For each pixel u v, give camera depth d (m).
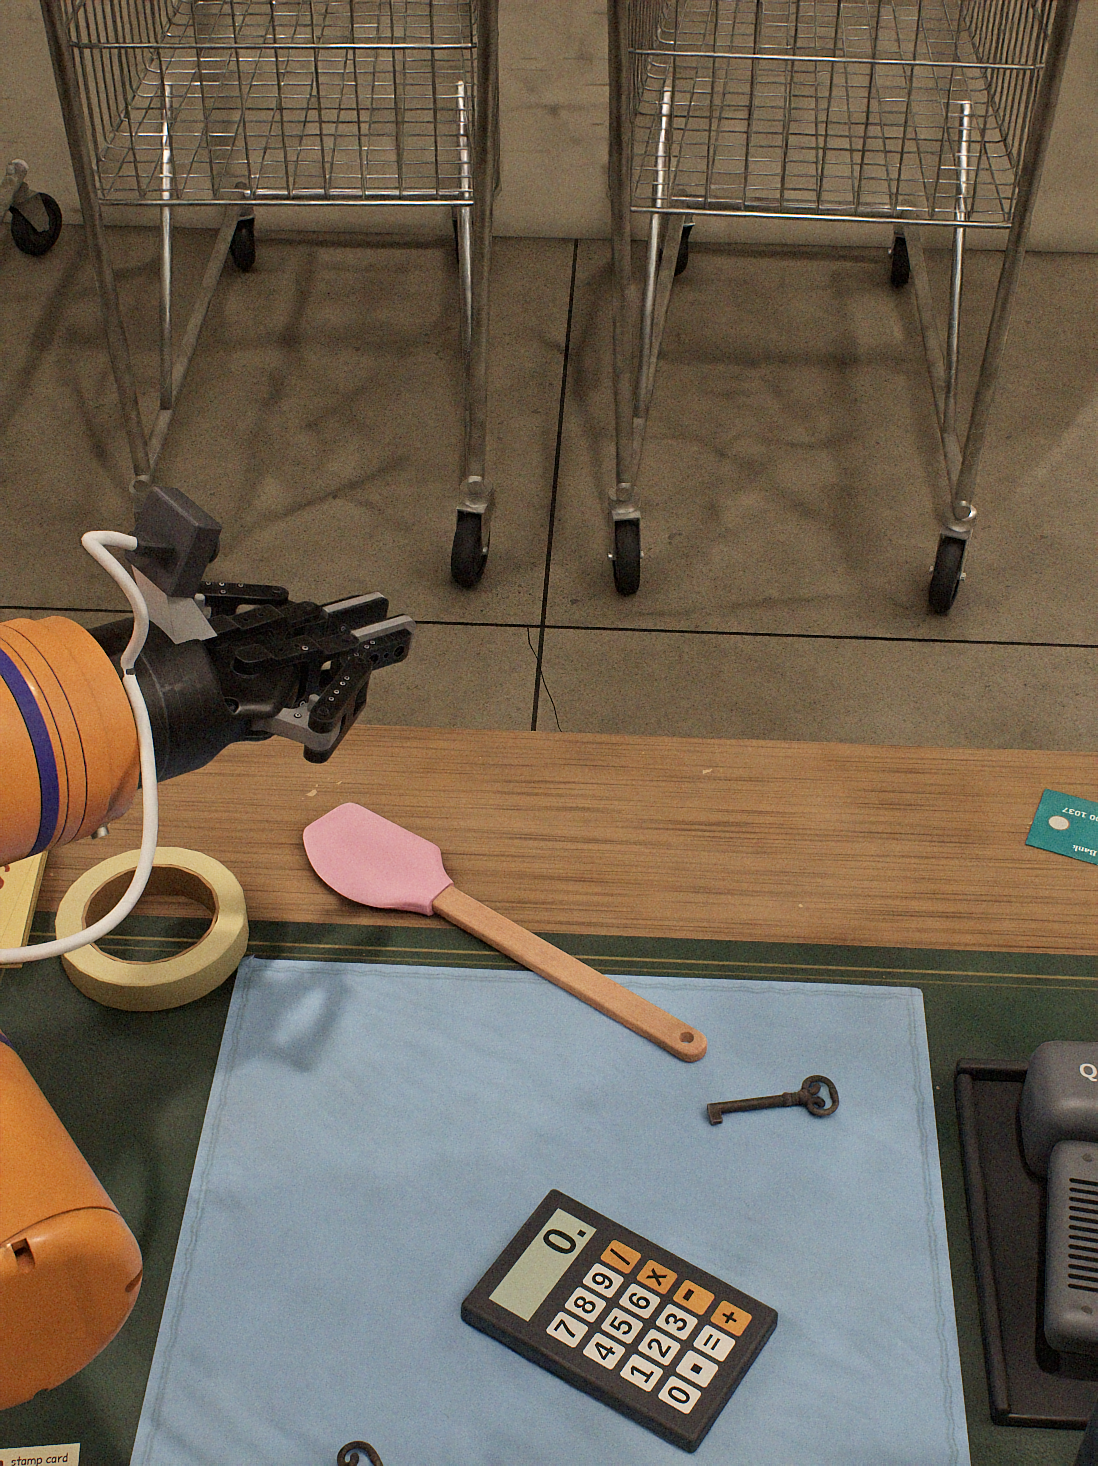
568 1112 1.136
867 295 3.228
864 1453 0.989
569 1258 1.051
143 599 0.872
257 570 2.720
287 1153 1.116
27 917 1.229
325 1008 1.191
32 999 1.197
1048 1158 1.075
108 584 2.698
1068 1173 1.044
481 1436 0.995
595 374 3.064
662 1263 1.049
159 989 1.178
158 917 1.244
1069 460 2.902
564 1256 1.052
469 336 2.711
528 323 3.168
